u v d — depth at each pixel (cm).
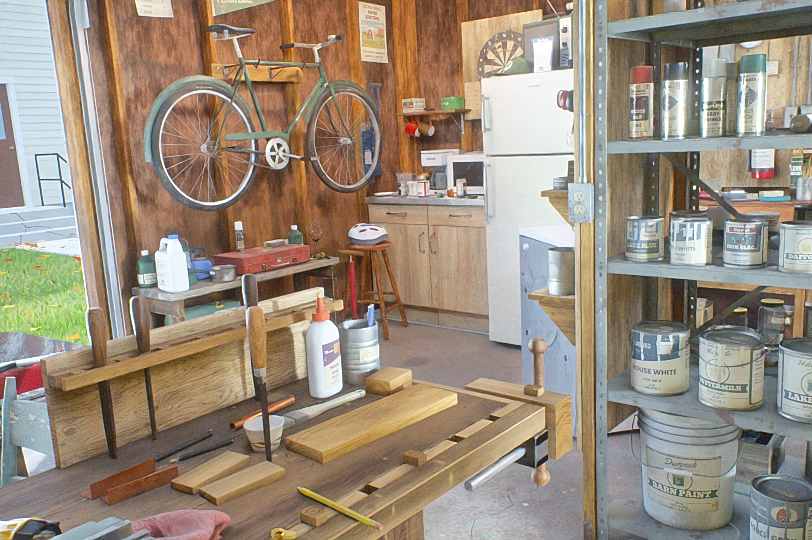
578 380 233.6
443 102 520.8
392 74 560.3
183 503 99.2
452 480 106.8
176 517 87.2
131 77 401.2
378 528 89.3
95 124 370.2
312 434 114.9
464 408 127.5
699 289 443.5
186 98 427.7
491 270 451.9
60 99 374.7
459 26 523.0
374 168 493.8
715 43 263.3
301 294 146.1
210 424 126.5
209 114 439.2
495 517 259.9
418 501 101.0
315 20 497.6
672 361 220.4
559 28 421.7
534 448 123.8
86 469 111.5
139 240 402.7
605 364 227.6
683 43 258.6
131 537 64.9
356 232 491.6
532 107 414.7
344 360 142.8
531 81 412.3
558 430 128.2
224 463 108.0
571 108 222.0
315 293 148.9
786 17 213.1
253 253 426.1
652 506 234.7
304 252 443.6
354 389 140.0
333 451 109.9
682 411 215.0
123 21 395.4
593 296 226.0
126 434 119.7
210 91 392.7
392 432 118.7
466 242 481.2
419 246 501.3
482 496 275.2
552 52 416.2
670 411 217.3
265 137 418.8
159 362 117.2
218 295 455.6
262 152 419.0
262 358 106.5
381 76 551.2
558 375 328.4
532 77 411.5
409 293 520.6
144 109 408.4
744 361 205.5
